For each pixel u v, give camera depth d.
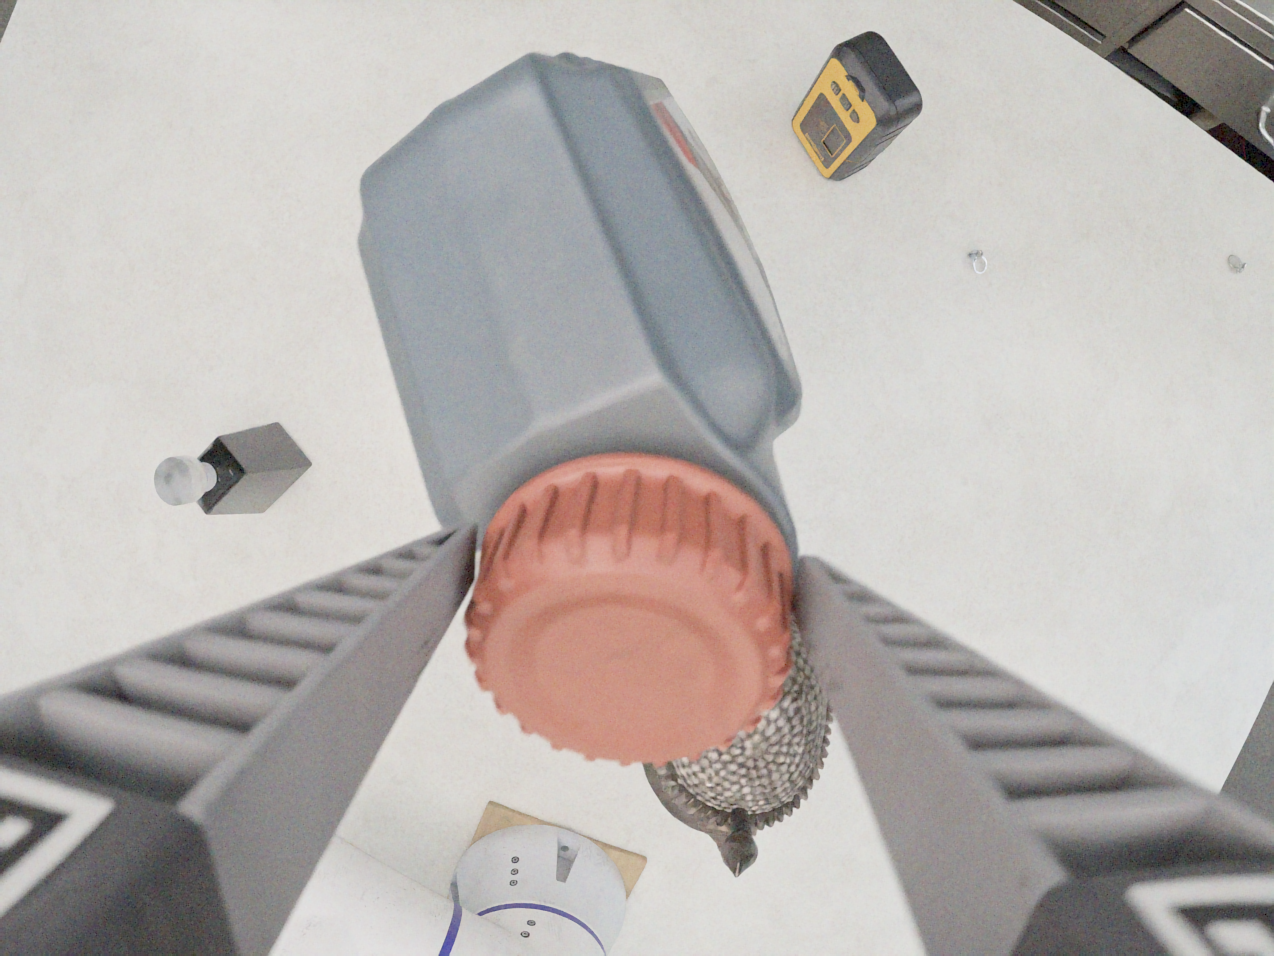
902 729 0.081
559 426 0.139
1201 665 0.730
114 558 0.676
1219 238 0.691
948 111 0.671
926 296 0.685
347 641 0.081
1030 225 0.683
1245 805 1.702
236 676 0.076
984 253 0.683
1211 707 0.736
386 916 0.470
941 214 0.679
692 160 0.236
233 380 0.667
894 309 0.685
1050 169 0.679
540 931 0.555
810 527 0.698
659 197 0.145
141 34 0.632
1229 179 0.686
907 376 0.690
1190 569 0.719
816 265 0.679
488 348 0.145
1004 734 0.075
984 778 0.062
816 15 0.659
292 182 0.654
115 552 0.675
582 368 0.137
